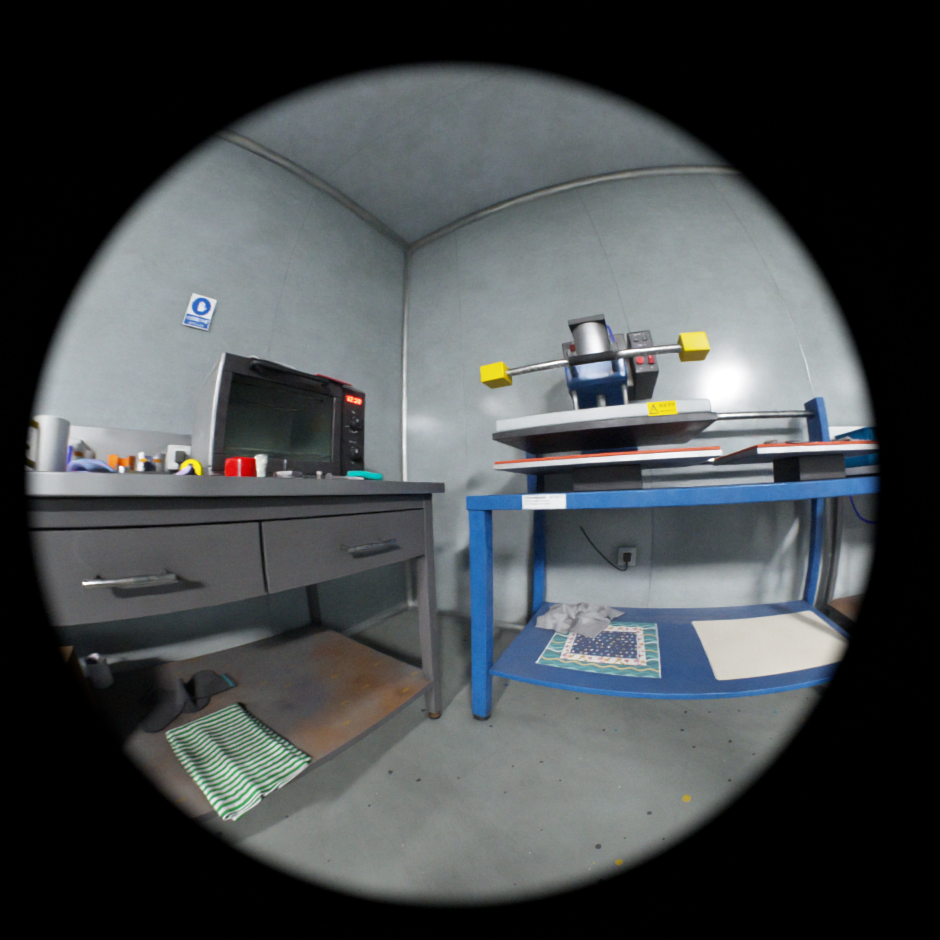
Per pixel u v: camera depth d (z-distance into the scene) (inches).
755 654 19.12
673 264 38.73
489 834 13.00
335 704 24.72
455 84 20.75
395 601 69.59
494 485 61.71
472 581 31.53
